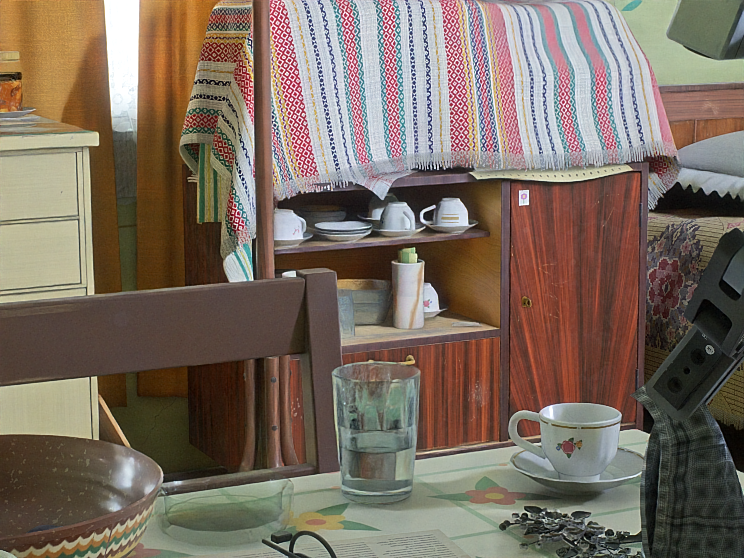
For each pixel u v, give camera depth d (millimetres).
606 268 3622
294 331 1590
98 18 3561
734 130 4313
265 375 3146
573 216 3566
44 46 3516
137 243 3719
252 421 3174
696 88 4220
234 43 3321
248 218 3204
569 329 3606
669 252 3860
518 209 3506
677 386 708
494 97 3466
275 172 3242
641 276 3663
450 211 3517
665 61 4255
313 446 1598
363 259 3862
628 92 3609
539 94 3519
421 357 3463
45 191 3109
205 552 1176
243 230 3200
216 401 3575
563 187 3545
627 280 3650
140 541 1200
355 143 3358
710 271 649
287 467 1594
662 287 3873
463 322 3564
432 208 3549
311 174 3302
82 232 3152
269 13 3061
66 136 3094
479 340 3515
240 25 3329
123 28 3617
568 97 3550
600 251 3609
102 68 3578
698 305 668
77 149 3124
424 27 3397
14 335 1476
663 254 3876
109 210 3629
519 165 3468
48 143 3082
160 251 3726
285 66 3281
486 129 3446
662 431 717
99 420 3364
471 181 3448
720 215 4077
